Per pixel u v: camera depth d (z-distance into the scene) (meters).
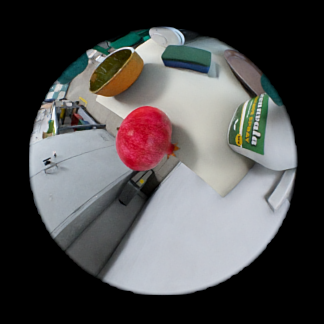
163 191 0.797
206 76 0.102
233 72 0.070
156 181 1.263
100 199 0.506
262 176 0.089
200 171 0.165
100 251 0.355
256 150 0.054
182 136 0.154
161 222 0.352
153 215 0.520
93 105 1.159
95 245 0.377
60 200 0.222
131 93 0.149
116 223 0.750
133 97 0.151
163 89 0.134
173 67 0.110
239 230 0.072
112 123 1.168
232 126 0.107
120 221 0.802
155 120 0.086
